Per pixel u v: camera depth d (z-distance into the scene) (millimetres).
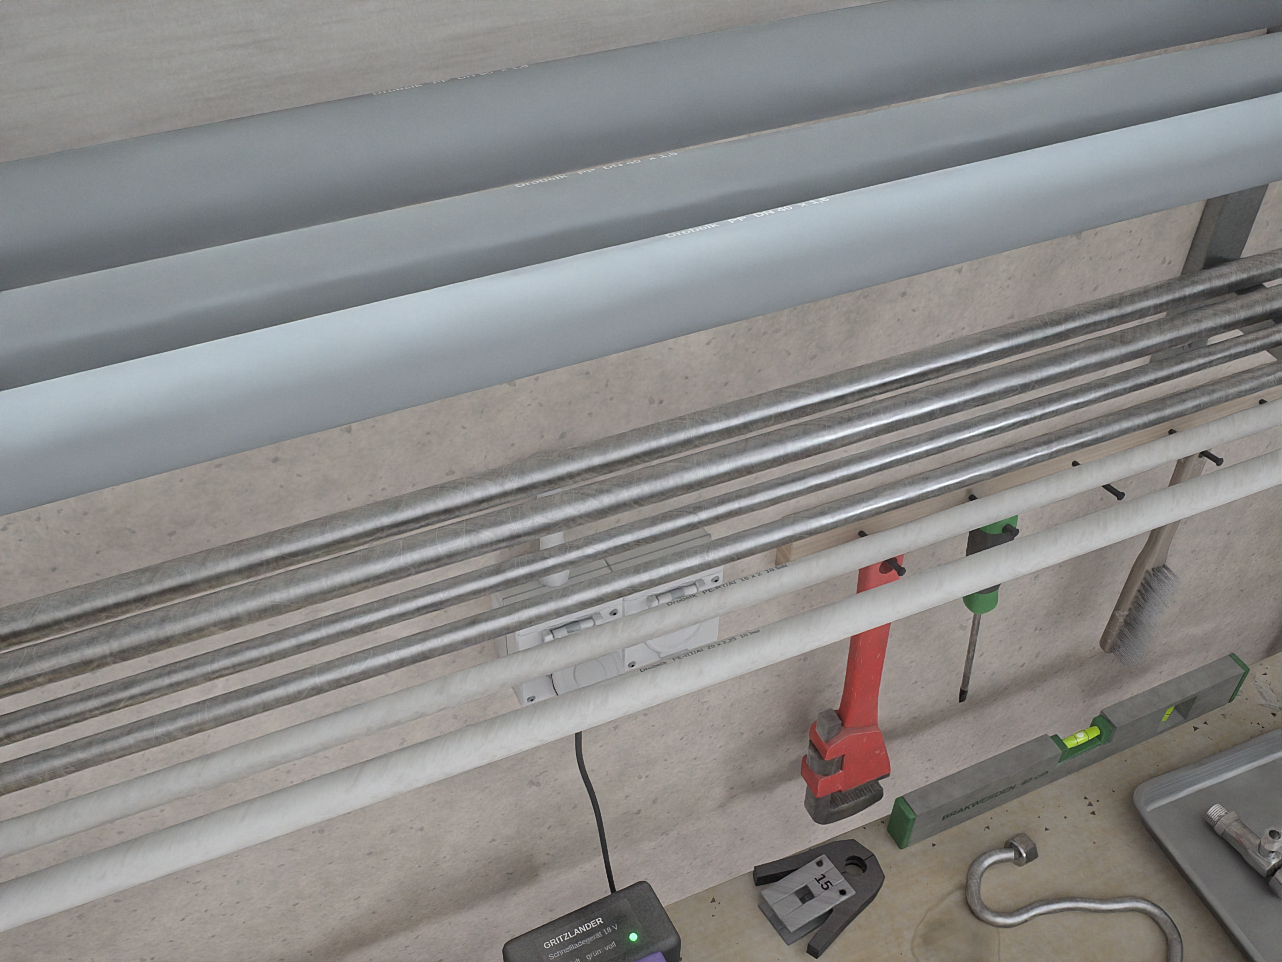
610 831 1134
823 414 890
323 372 435
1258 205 918
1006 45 639
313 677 637
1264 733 1248
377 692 882
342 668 641
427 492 725
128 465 421
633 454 760
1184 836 1158
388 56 598
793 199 543
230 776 600
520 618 670
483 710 945
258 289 471
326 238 482
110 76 551
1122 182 542
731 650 647
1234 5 688
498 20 609
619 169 523
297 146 526
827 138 547
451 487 728
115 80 553
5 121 545
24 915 543
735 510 735
